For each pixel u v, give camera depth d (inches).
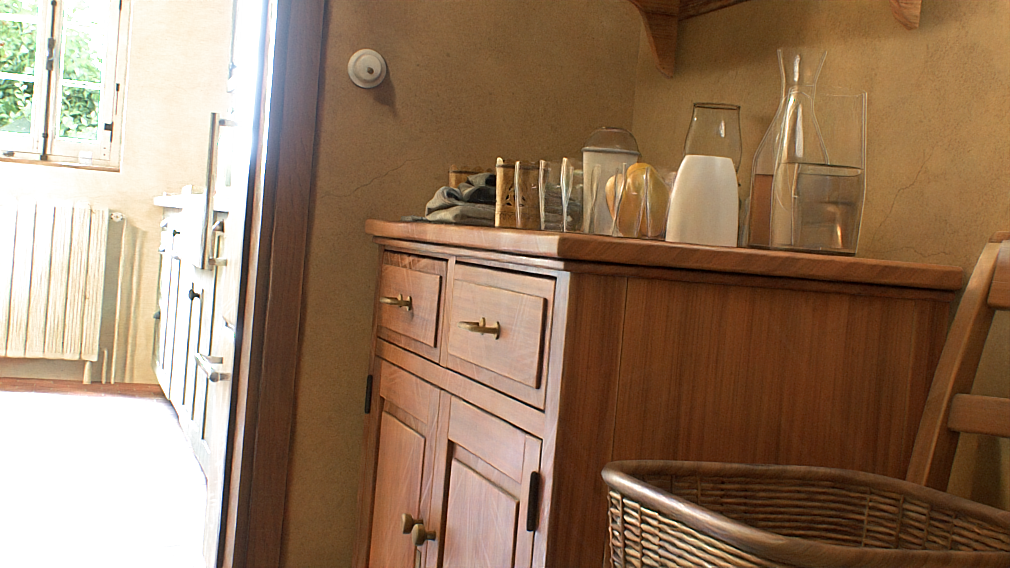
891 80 78.45
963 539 57.68
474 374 79.04
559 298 66.42
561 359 65.55
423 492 87.85
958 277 69.81
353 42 107.87
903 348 70.10
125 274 287.51
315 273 107.99
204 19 289.12
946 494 59.03
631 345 66.27
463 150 110.59
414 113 109.40
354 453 109.51
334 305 108.50
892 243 77.12
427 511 86.59
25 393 261.28
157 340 276.03
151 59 286.76
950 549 58.32
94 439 217.32
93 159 288.25
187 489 184.41
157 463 201.17
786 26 90.50
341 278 108.54
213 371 121.96
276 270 106.64
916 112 75.90
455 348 82.43
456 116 110.30
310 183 107.03
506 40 111.06
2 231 275.75
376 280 105.59
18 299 277.05
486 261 78.69
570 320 65.33
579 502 65.89
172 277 251.11
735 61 97.10
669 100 107.38
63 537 153.32
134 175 287.00
